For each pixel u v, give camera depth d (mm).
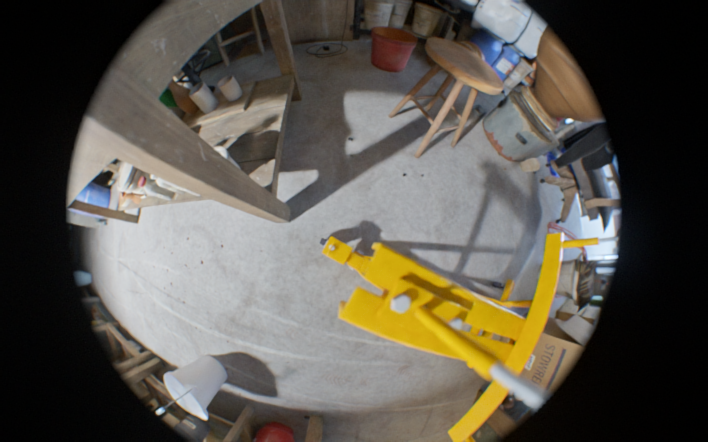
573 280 299
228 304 583
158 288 565
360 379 517
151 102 79
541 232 663
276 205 519
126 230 628
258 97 583
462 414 392
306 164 724
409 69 918
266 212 442
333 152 738
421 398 470
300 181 707
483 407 97
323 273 628
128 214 558
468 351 69
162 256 611
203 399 253
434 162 738
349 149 742
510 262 628
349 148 743
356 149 743
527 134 495
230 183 271
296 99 802
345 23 805
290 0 555
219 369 464
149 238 629
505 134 627
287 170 718
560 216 692
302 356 544
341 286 618
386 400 479
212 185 219
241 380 484
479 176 730
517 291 587
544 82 252
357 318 170
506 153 701
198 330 536
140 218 654
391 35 749
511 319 158
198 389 256
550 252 165
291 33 868
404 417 435
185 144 151
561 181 561
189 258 620
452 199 698
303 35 908
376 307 172
